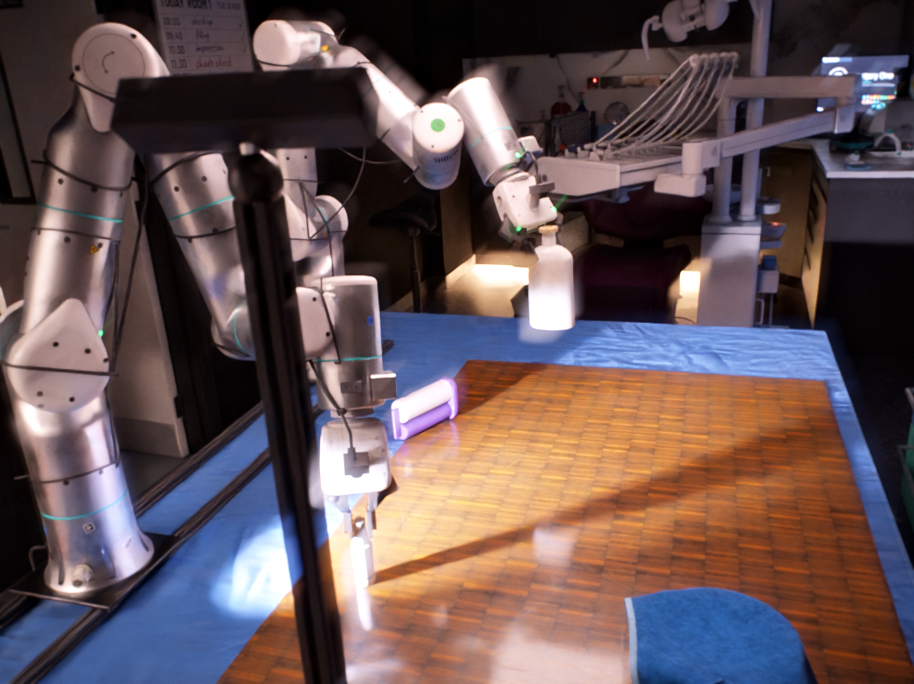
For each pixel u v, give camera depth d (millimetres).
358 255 4639
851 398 3683
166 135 376
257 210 383
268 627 1128
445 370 2014
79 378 1045
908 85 4838
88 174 1000
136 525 1254
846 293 4081
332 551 1293
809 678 849
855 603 1110
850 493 1374
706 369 1929
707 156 2638
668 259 3693
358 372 1131
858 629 1062
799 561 1204
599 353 2068
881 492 1376
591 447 1581
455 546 1288
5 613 1161
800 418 1652
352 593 1189
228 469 1581
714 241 3403
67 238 1008
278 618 1145
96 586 1187
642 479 1454
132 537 1233
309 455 442
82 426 1131
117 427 3541
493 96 1547
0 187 3288
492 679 1011
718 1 2975
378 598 1175
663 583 1172
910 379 3847
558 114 6087
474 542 1296
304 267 1868
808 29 5502
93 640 1126
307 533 447
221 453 1648
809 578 1166
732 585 1160
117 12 2846
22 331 1031
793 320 4729
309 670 485
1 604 2464
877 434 3343
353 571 1240
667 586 1165
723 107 3270
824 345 2036
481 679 1012
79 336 1032
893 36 5356
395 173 5054
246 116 361
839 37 5458
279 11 3699
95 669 1071
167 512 1440
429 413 1685
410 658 1054
